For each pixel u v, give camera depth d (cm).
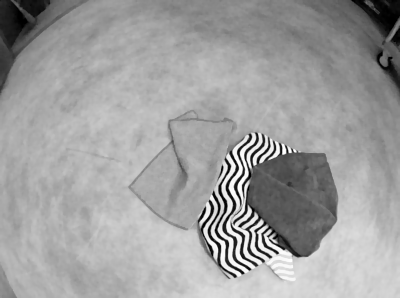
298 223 30.2
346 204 35.1
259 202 32.5
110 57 45.6
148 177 34.8
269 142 38.4
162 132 38.3
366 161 39.3
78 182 33.4
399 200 35.7
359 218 33.9
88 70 43.8
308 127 41.0
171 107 40.3
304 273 29.8
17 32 66.9
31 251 25.1
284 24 57.1
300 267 30.3
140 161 36.0
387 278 26.0
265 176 34.0
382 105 48.7
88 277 26.5
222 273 29.8
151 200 33.3
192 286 28.6
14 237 24.7
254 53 48.2
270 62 47.4
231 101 41.7
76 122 38.0
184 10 55.8
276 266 29.6
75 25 55.3
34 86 42.2
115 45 47.6
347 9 95.6
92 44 48.4
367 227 33.1
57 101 39.9
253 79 44.5
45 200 30.9
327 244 31.9
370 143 41.5
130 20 53.2
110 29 51.4
